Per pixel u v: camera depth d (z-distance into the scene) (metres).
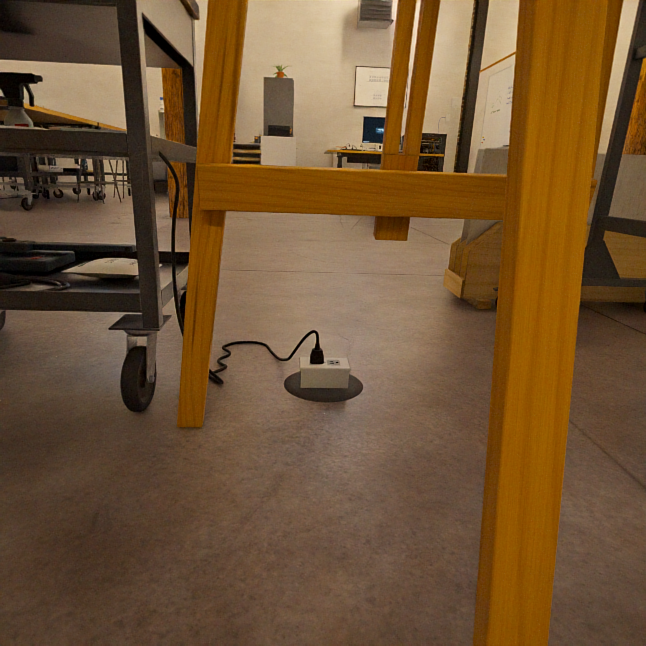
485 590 0.298
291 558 0.567
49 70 8.027
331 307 1.647
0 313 1.284
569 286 0.269
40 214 4.294
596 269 1.615
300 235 3.534
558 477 0.283
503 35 8.207
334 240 3.336
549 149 0.259
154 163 8.143
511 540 0.286
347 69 8.251
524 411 0.277
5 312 1.326
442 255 2.863
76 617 0.483
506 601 0.291
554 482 0.283
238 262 2.395
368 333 1.390
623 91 1.448
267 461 0.756
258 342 1.263
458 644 0.470
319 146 8.621
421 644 0.469
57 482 0.687
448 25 8.117
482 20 7.905
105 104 8.231
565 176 0.261
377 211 0.655
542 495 0.284
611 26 0.576
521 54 0.264
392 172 0.631
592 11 0.251
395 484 0.711
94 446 0.778
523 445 0.279
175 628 0.475
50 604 0.496
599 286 1.729
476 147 8.242
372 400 0.975
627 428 0.902
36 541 0.578
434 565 0.565
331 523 0.627
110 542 0.581
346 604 0.509
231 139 0.619
